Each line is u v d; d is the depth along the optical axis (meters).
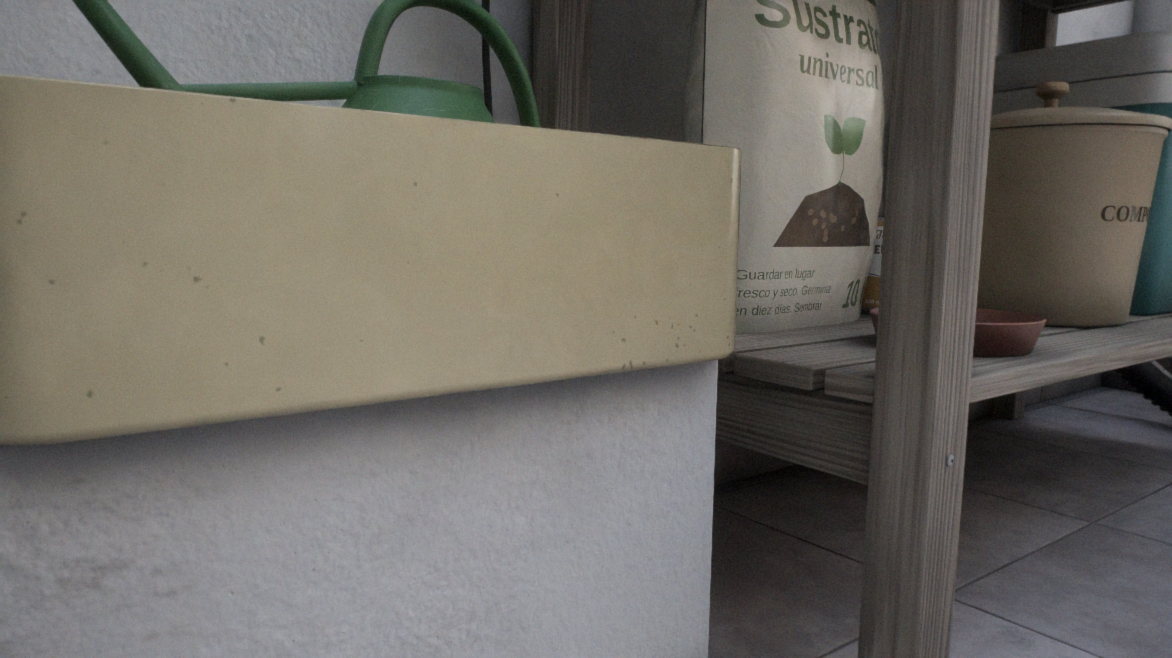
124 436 0.350
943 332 0.499
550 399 0.486
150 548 0.362
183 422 0.337
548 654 0.507
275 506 0.393
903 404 0.519
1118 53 0.966
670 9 0.960
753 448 0.642
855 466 0.566
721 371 0.656
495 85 0.831
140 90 0.314
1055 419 1.500
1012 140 0.838
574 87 0.820
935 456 0.510
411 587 0.443
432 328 0.401
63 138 0.300
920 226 0.501
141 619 0.363
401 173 0.382
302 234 0.357
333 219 0.365
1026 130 0.825
